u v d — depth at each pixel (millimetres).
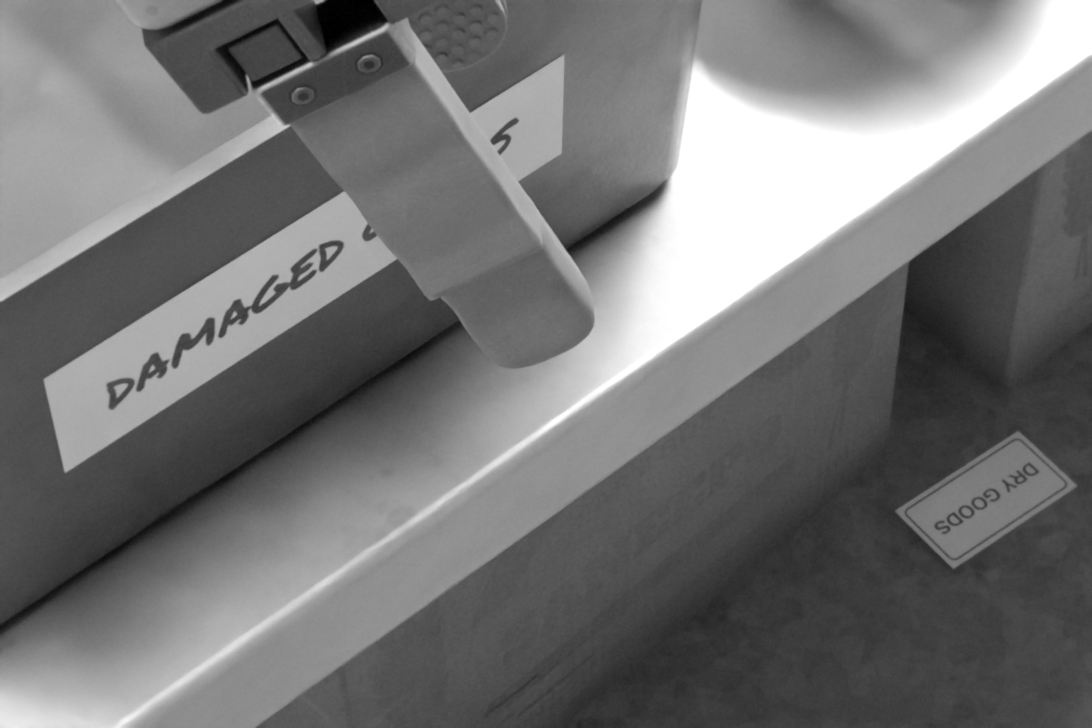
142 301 651
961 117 817
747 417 1348
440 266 498
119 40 846
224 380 699
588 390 751
